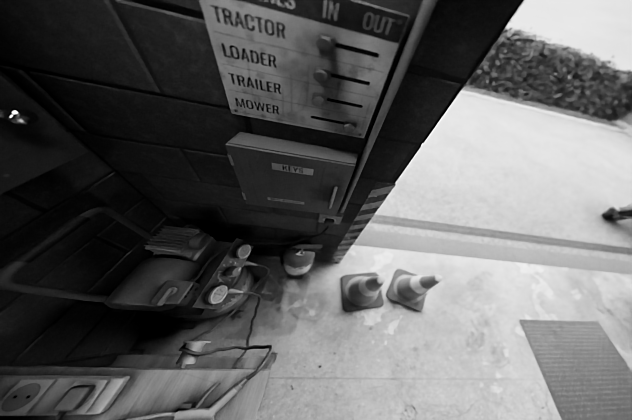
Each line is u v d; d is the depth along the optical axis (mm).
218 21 328
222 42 353
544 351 1391
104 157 635
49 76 428
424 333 1316
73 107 488
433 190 2425
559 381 1282
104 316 809
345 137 536
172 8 332
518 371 1275
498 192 2694
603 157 4674
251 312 1202
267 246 1284
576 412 1188
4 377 451
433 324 1366
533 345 1404
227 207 884
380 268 1572
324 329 1218
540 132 5027
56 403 437
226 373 543
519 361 1316
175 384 511
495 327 1438
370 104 439
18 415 417
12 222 496
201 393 510
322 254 1379
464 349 1299
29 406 427
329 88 413
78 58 396
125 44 373
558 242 2229
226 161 630
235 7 313
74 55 392
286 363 1076
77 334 725
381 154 583
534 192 2892
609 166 4327
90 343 783
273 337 1141
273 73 393
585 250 2233
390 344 1234
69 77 433
